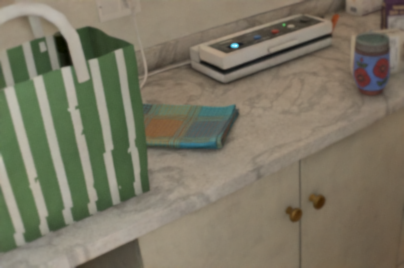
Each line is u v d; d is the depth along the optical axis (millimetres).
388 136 1250
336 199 1218
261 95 1270
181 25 1499
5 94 754
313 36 1443
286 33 1406
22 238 860
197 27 1531
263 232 1115
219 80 1351
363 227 1326
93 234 879
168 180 998
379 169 1276
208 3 1523
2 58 923
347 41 1527
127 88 866
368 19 1683
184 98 1298
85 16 1335
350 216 1275
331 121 1129
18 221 843
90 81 822
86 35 994
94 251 868
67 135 834
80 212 908
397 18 1337
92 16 1346
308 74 1350
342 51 1464
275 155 1036
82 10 1325
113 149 896
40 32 945
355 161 1208
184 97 1303
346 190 1228
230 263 1092
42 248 858
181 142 1083
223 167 1018
